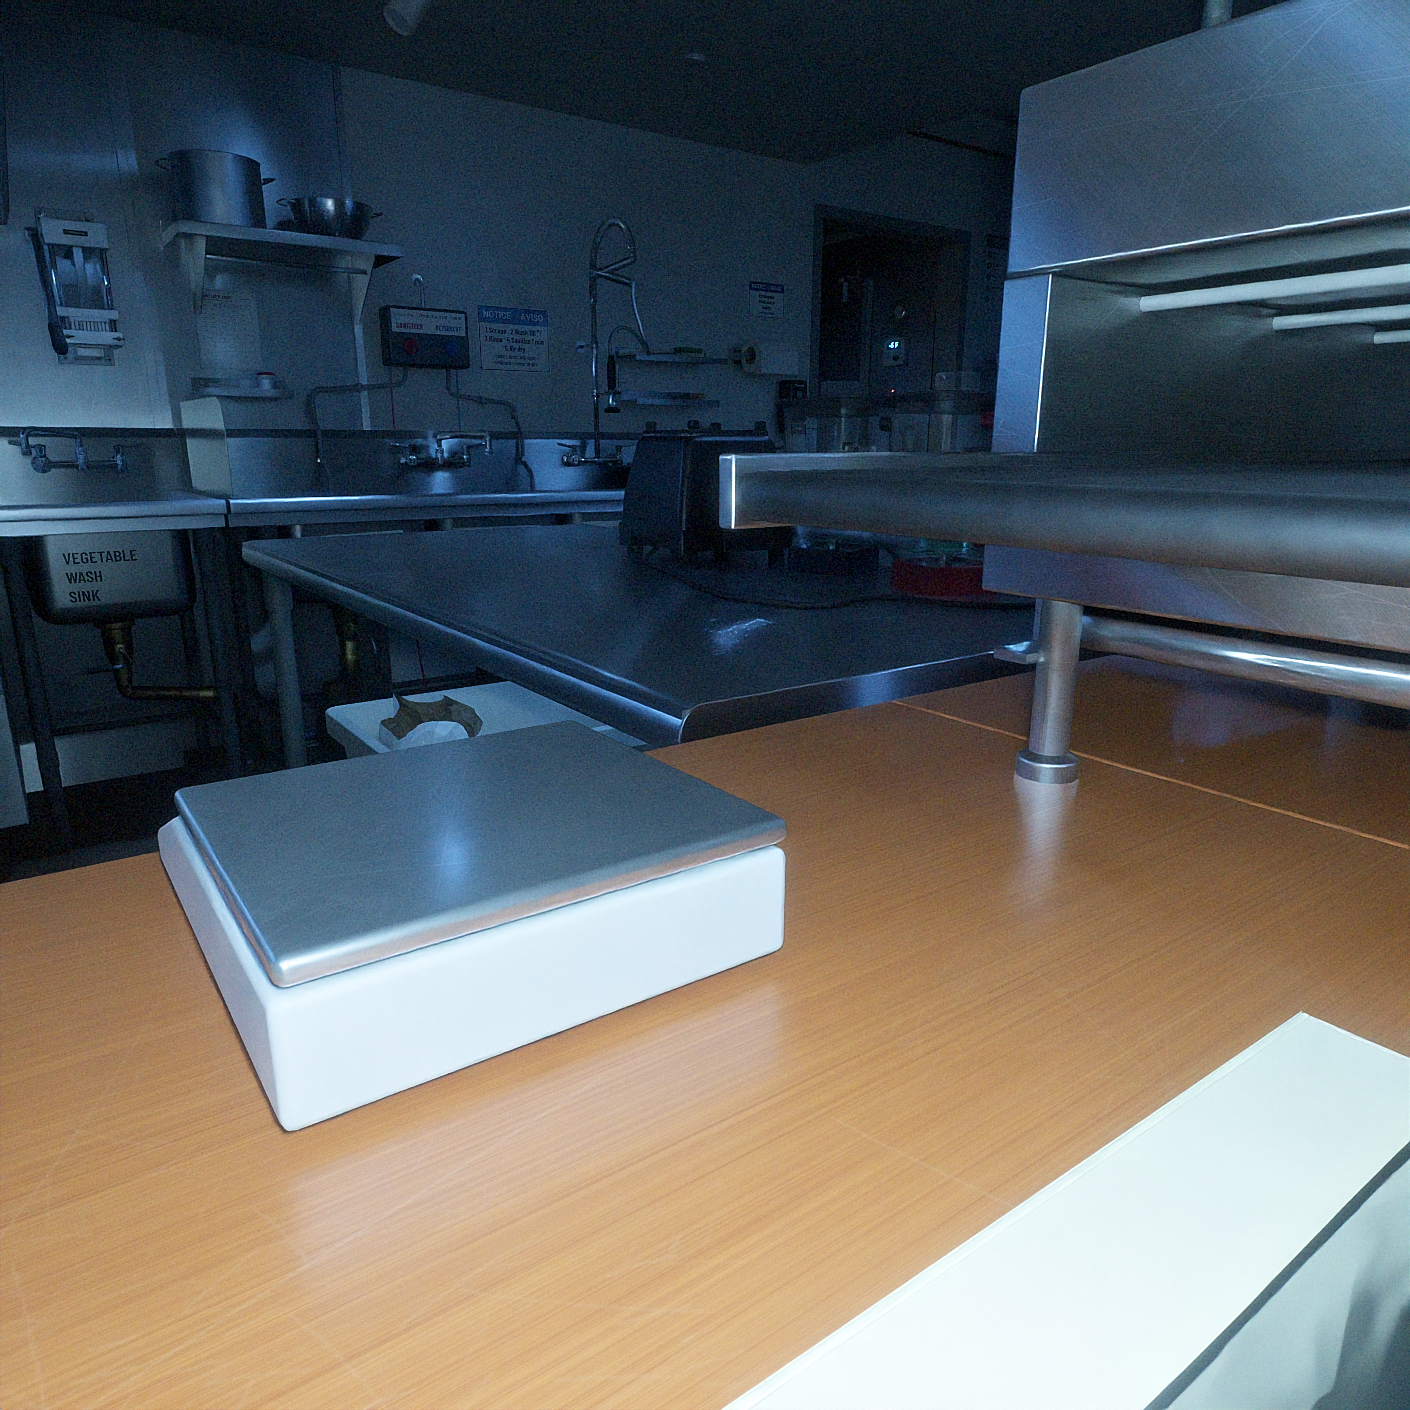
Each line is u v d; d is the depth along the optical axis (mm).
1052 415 553
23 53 2790
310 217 3097
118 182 2979
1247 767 635
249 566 3425
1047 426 553
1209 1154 217
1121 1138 222
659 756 653
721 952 371
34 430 2796
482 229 3641
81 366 3024
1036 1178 280
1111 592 527
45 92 2836
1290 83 423
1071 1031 349
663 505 1584
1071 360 553
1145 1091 317
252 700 3412
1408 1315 159
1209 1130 225
